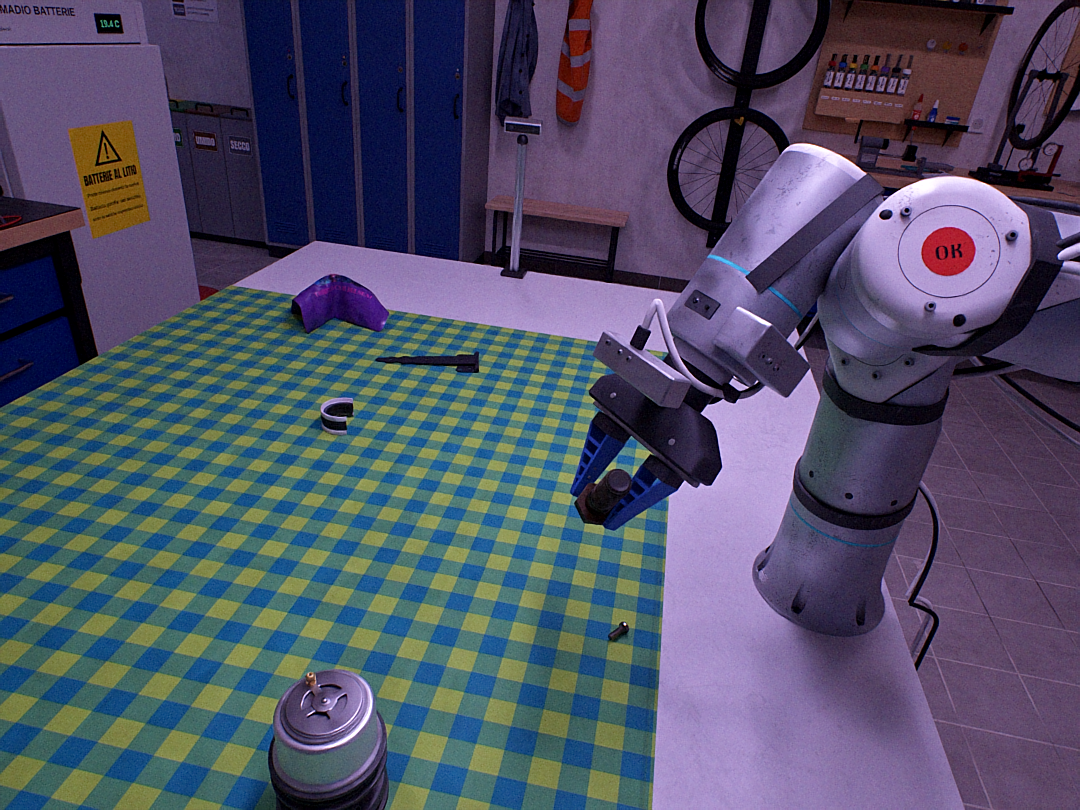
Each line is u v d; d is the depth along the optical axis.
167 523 0.869
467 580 0.829
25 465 0.944
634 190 4.046
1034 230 0.409
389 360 1.317
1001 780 1.533
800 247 0.552
